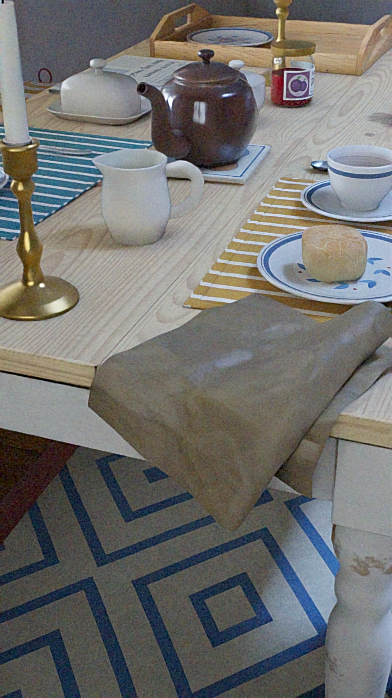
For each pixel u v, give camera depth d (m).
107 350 0.855
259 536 1.749
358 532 0.884
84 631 1.551
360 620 0.939
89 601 1.610
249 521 1.787
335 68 1.747
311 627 1.552
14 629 1.557
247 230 1.091
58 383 0.860
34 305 0.909
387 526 0.858
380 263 0.988
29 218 0.895
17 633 1.549
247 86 1.241
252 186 1.228
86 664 1.490
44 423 0.966
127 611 1.589
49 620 1.573
